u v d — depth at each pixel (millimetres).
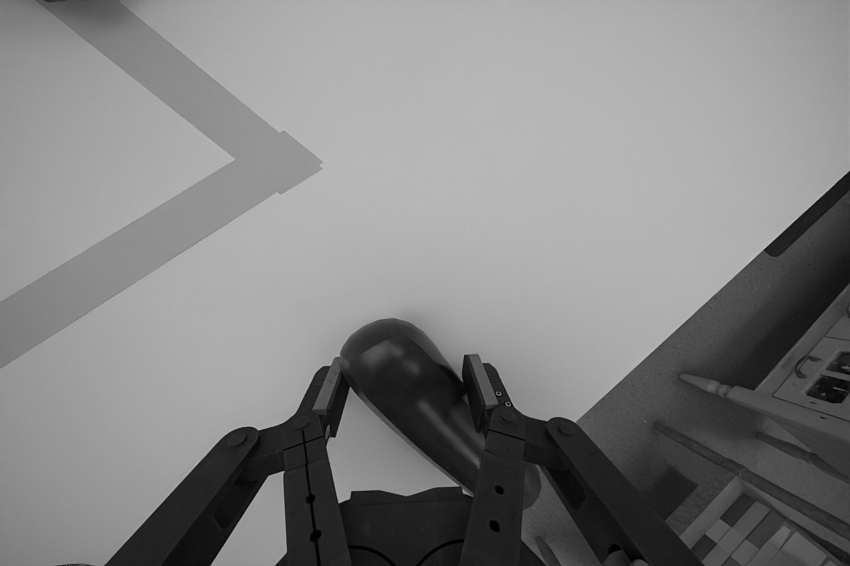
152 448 147
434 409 123
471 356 140
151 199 150
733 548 740
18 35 143
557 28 191
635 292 195
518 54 186
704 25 211
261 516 154
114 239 147
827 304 1241
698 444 939
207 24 157
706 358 1133
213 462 84
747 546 731
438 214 174
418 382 118
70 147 145
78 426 142
